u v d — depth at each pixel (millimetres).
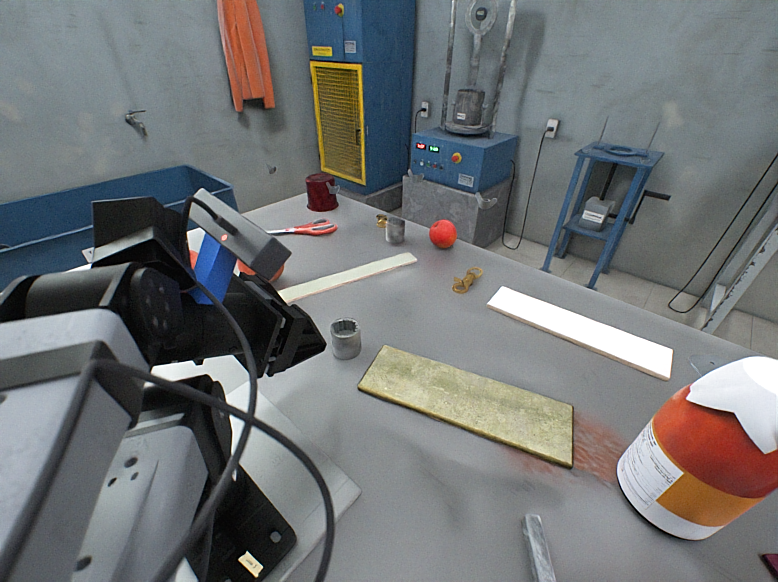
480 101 2022
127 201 270
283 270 706
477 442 410
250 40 2083
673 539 332
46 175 1767
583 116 1958
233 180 2493
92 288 189
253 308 339
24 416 132
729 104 1569
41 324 165
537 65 1998
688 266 1937
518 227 2516
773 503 358
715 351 532
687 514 306
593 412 444
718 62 1536
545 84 2013
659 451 312
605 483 373
